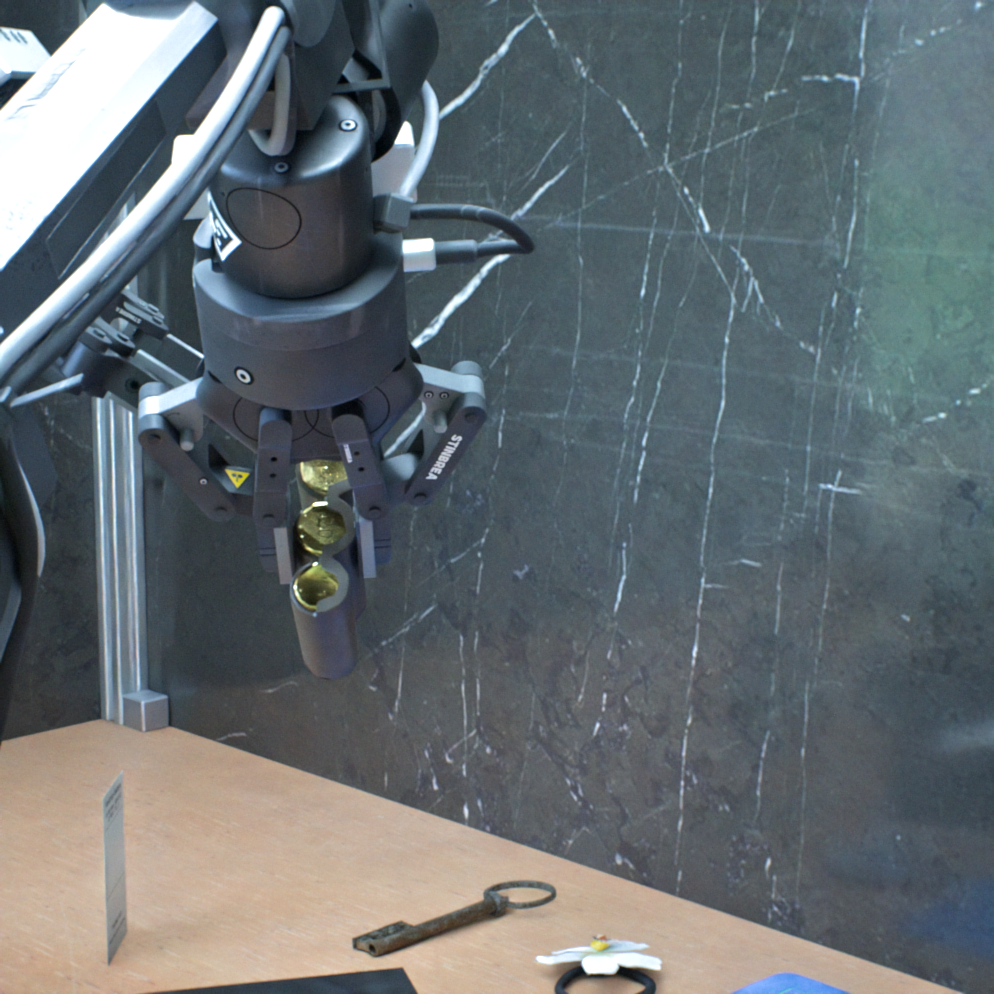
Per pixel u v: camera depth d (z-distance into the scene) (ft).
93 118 2.007
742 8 4.439
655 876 4.907
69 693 6.167
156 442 2.764
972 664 4.237
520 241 2.600
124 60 2.091
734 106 4.484
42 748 5.971
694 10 4.528
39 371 1.721
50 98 2.049
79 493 6.105
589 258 4.822
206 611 5.991
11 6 5.769
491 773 5.252
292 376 2.589
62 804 5.502
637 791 4.915
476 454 5.154
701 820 4.788
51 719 6.138
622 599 4.876
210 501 2.858
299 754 5.774
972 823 4.282
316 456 2.819
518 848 5.181
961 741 4.277
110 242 1.821
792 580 4.527
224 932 4.663
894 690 4.376
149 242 1.857
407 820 5.380
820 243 4.372
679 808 4.830
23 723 6.077
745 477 4.582
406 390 2.744
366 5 2.537
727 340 4.572
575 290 4.863
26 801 5.525
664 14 4.586
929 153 4.165
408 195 2.590
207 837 5.258
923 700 4.329
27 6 5.801
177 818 5.395
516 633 5.131
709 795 4.762
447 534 5.260
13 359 1.705
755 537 4.583
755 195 4.474
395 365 2.672
